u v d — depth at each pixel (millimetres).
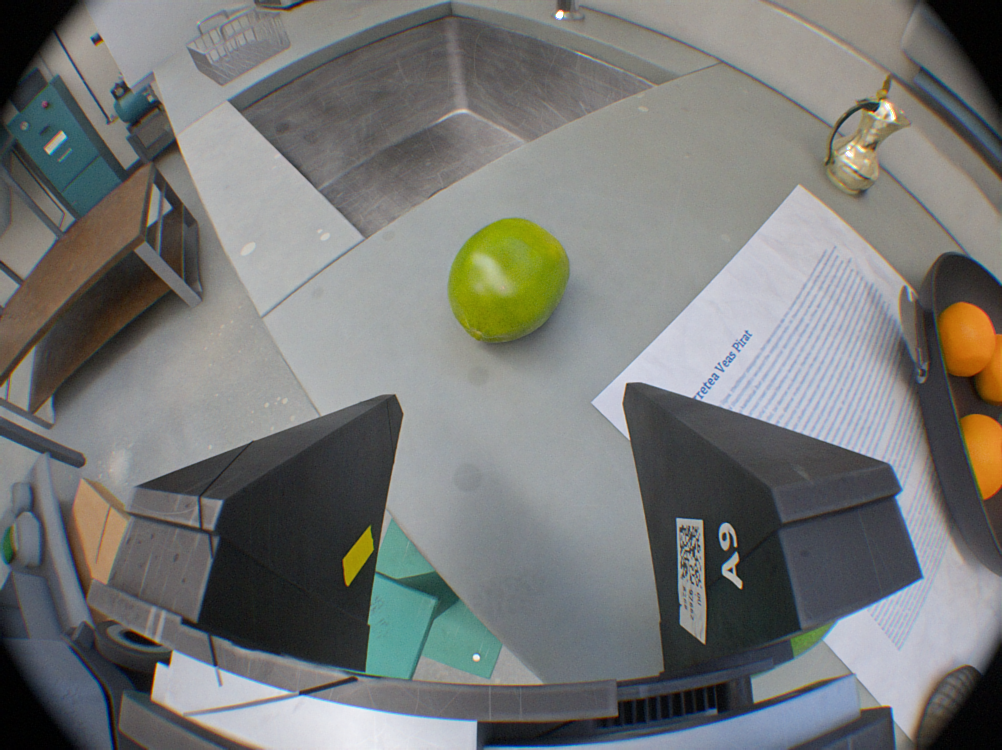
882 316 223
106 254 973
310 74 467
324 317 237
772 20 287
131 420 1189
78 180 1444
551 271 186
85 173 1460
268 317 240
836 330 219
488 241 183
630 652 158
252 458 71
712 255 246
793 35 282
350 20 496
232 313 1352
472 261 183
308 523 75
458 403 212
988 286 192
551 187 274
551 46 458
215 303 1380
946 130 199
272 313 241
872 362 208
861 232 259
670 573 85
